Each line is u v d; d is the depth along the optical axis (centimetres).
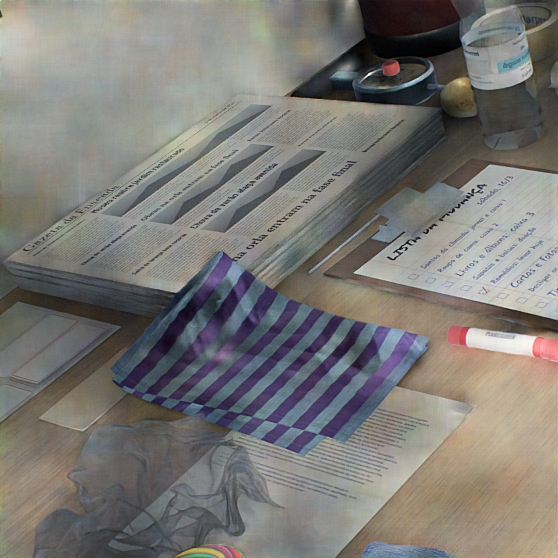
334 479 101.9
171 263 129.3
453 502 96.6
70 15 146.4
